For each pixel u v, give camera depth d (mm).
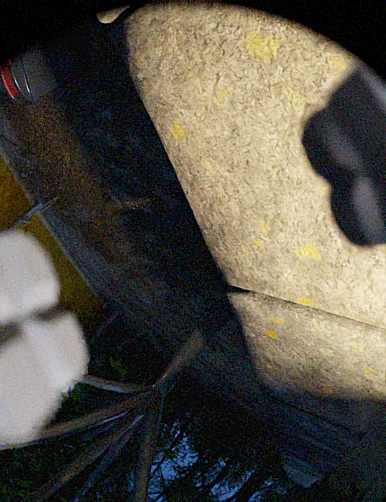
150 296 3153
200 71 226
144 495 965
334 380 517
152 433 1252
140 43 222
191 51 206
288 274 400
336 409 607
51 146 2008
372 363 389
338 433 720
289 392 731
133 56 246
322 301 387
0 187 3085
